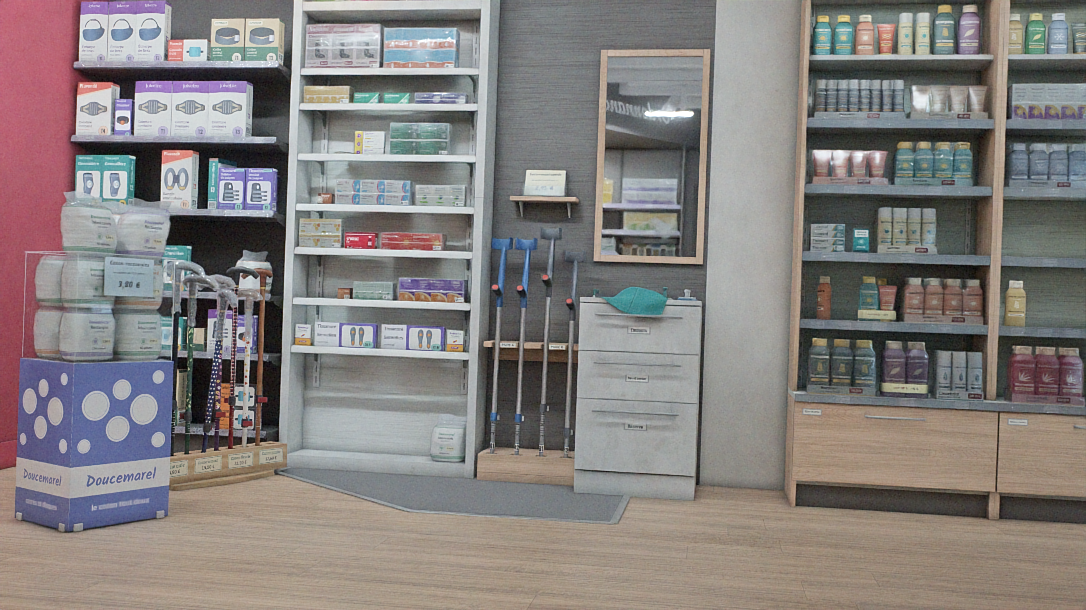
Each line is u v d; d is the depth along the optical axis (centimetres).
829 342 464.2
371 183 483.0
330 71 483.2
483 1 471.4
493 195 491.7
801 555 342.0
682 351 434.8
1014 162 431.3
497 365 471.5
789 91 470.4
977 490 415.4
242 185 479.6
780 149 470.9
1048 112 429.2
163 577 287.9
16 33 452.8
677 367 435.1
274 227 505.9
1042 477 411.5
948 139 456.7
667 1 479.2
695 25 477.2
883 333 460.6
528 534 359.2
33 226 468.5
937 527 396.8
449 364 492.6
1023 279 451.5
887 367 425.4
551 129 487.5
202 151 509.6
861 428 422.5
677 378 435.0
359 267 499.8
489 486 450.2
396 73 478.1
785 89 470.7
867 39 448.6
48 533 335.5
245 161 508.4
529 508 403.8
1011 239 452.4
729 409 474.0
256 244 507.3
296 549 325.7
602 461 439.8
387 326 481.8
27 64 460.7
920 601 290.7
